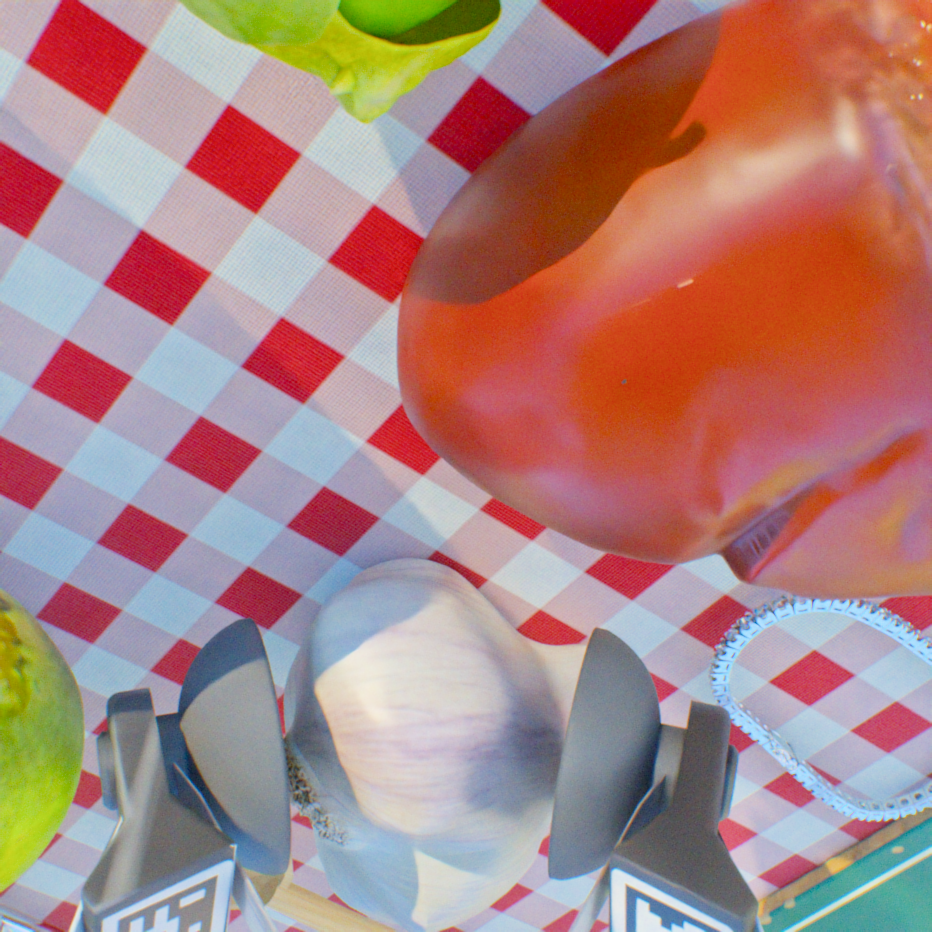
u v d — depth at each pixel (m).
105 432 0.211
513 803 0.203
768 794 0.276
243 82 0.172
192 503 0.221
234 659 0.186
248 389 0.205
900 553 0.163
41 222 0.186
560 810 0.181
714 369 0.141
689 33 0.148
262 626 0.242
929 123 0.132
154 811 0.166
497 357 0.151
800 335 0.138
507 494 0.167
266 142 0.178
